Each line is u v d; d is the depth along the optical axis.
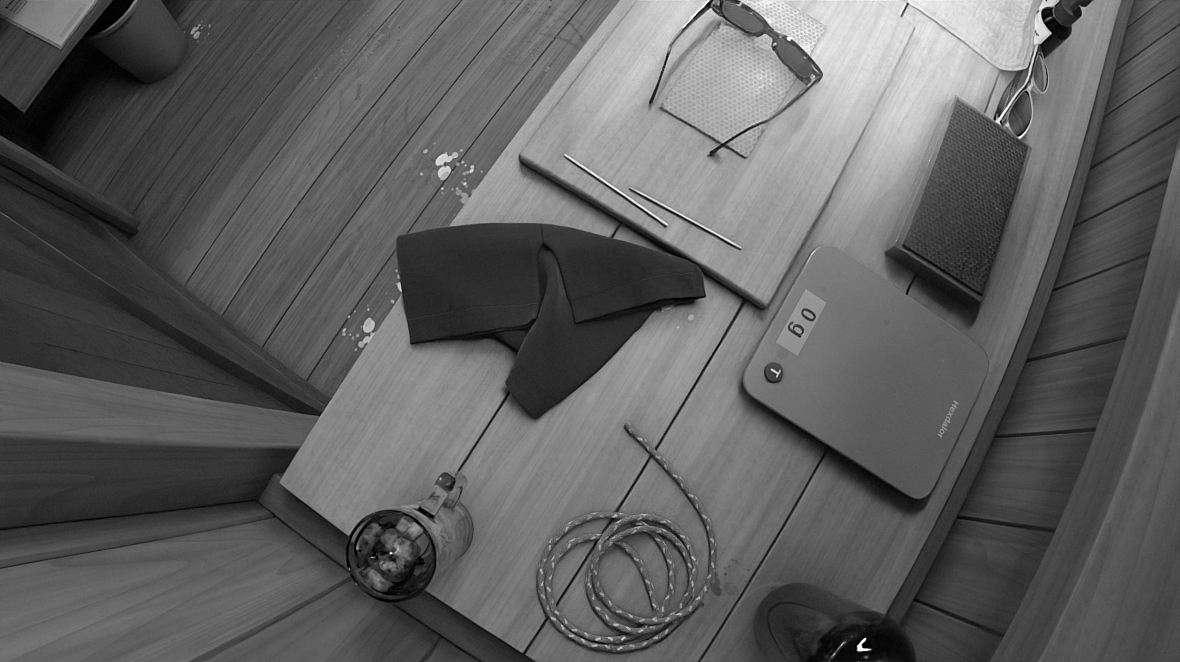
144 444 0.377
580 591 0.563
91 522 0.353
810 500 0.579
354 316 1.473
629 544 0.571
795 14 0.652
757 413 0.593
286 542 0.561
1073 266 0.630
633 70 0.637
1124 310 0.500
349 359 1.455
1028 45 0.647
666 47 0.643
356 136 1.555
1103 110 0.699
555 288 0.583
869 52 0.648
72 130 1.562
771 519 0.576
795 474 0.583
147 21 1.384
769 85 0.634
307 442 0.583
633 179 0.615
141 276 1.244
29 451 0.274
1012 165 0.616
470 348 0.601
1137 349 0.172
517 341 0.585
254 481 0.574
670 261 0.595
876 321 0.592
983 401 0.597
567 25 1.618
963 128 0.622
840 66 0.644
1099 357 0.508
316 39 1.608
